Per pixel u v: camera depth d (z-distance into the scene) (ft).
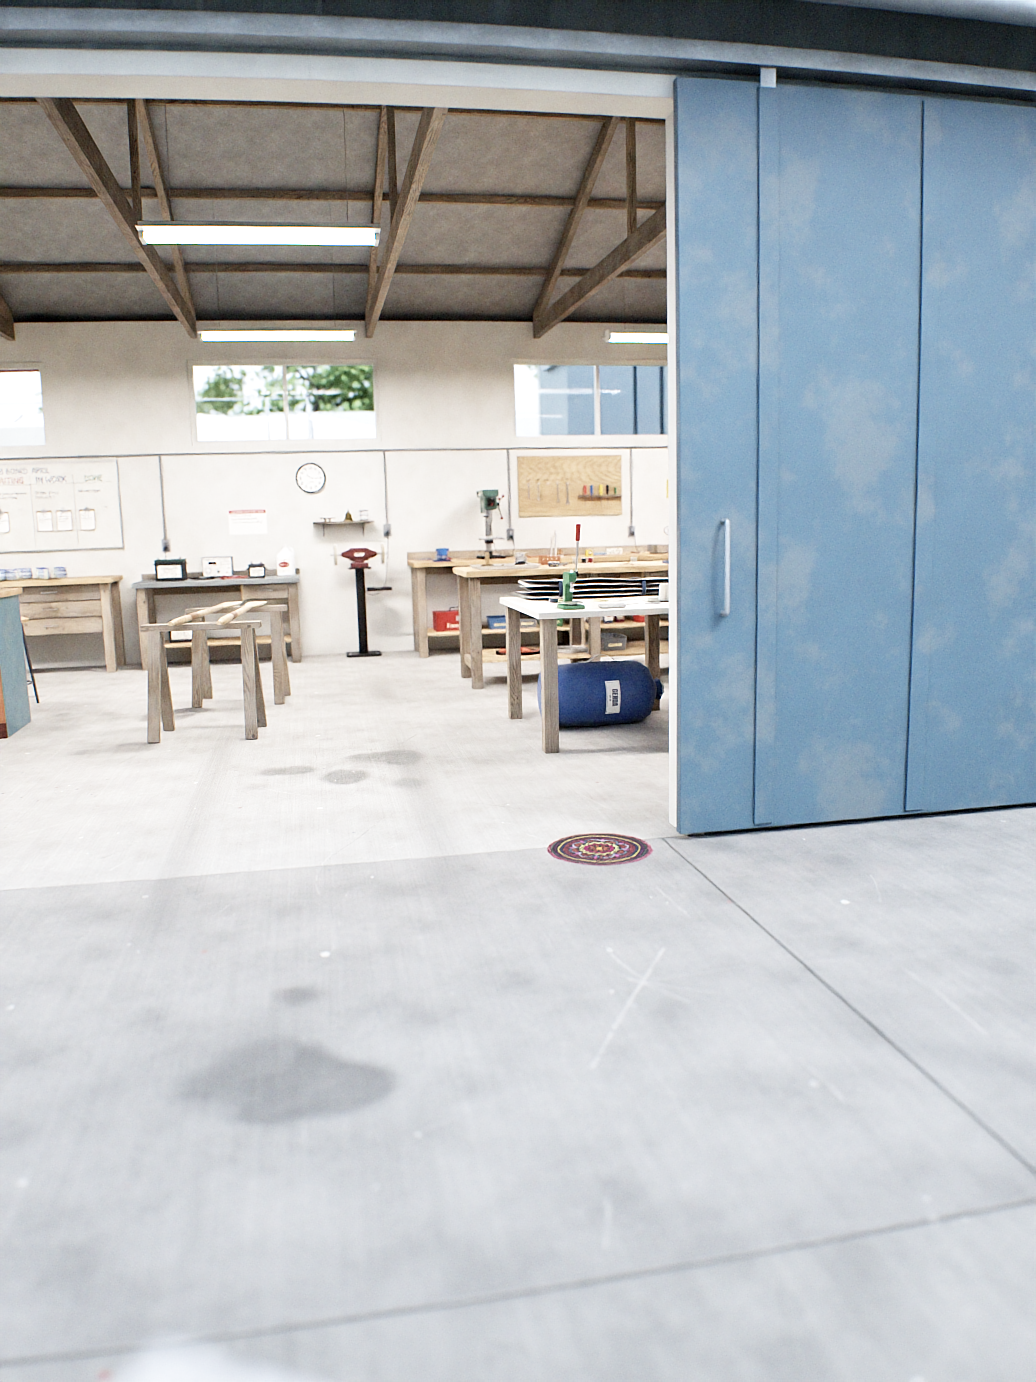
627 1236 6.160
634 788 16.519
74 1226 6.305
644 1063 8.172
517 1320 5.505
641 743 19.772
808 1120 7.311
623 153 26.273
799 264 12.798
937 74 12.638
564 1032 8.709
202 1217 6.397
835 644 13.721
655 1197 6.519
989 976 9.485
